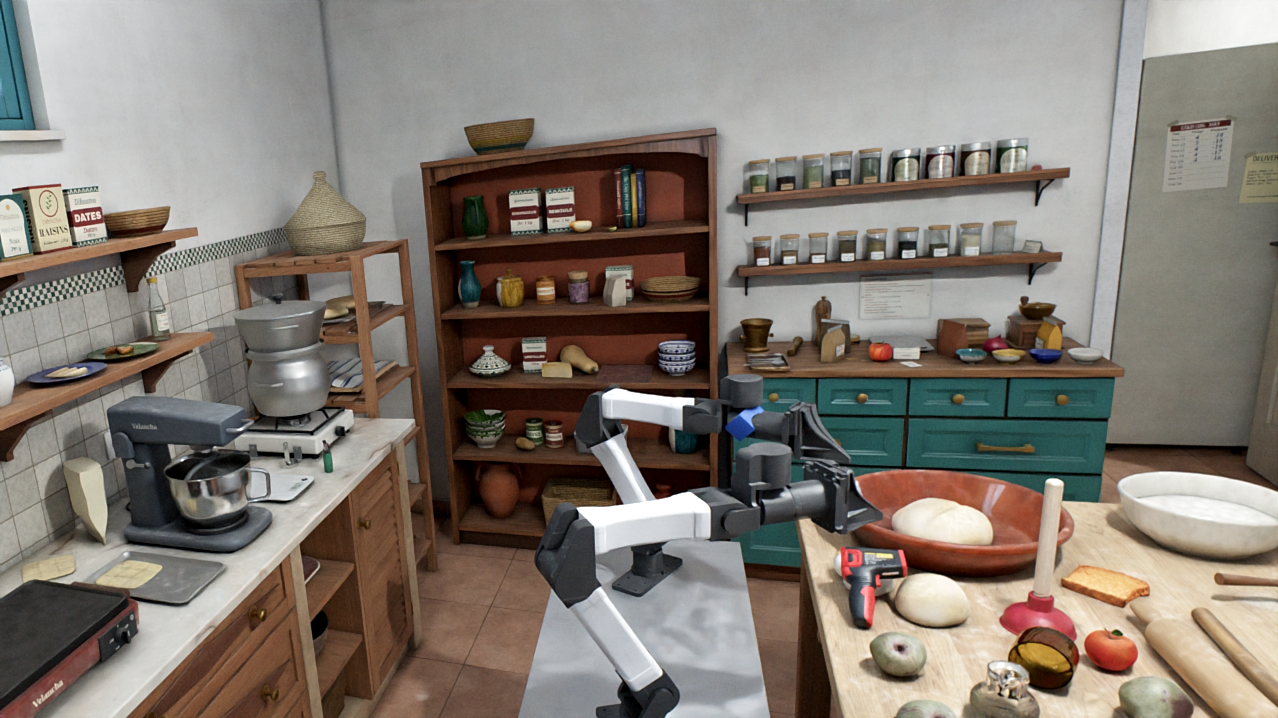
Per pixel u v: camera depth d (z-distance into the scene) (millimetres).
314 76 3585
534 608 3120
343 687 2522
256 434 2593
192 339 2358
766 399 2886
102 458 2321
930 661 1299
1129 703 1098
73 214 2029
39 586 1691
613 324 3453
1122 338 3638
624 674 1231
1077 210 2686
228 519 1979
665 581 1774
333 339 2871
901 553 1436
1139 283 3561
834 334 2832
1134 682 1103
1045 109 2653
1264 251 3351
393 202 3746
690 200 3195
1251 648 1223
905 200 2892
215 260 2857
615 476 1784
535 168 3421
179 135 2668
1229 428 3552
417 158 3641
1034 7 2597
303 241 2943
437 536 3835
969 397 2614
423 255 3752
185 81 2698
